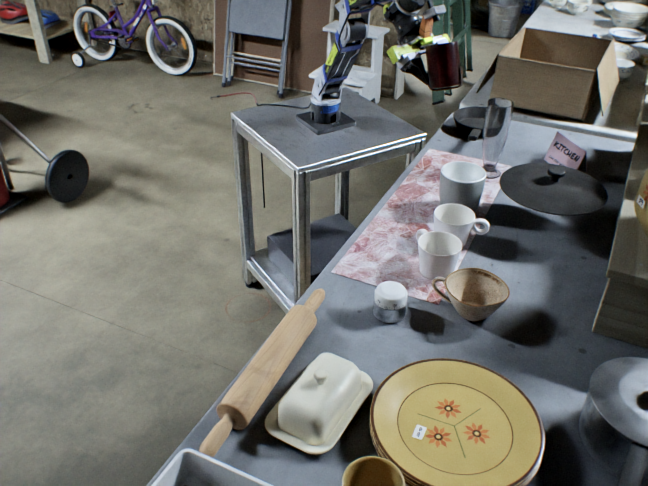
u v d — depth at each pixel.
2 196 2.877
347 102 2.165
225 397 0.990
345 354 1.139
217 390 2.039
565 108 1.954
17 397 2.009
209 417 1.020
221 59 4.329
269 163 3.333
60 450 1.846
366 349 1.150
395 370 1.108
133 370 2.108
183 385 2.056
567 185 1.410
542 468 0.946
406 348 1.153
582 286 1.307
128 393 2.026
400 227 1.482
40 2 5.023
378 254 1.392
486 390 1.033
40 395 2.016
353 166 1.876
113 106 3.943
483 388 1.036
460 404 1.012
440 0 3.689
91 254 2.648
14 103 3.969
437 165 1.739
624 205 1.264
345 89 2.263
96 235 2.765
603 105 1.963
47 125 3.703
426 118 3.830
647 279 1.068
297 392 0.984
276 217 2.897
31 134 3.601
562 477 0.934
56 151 3.428
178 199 3.022
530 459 0.913
